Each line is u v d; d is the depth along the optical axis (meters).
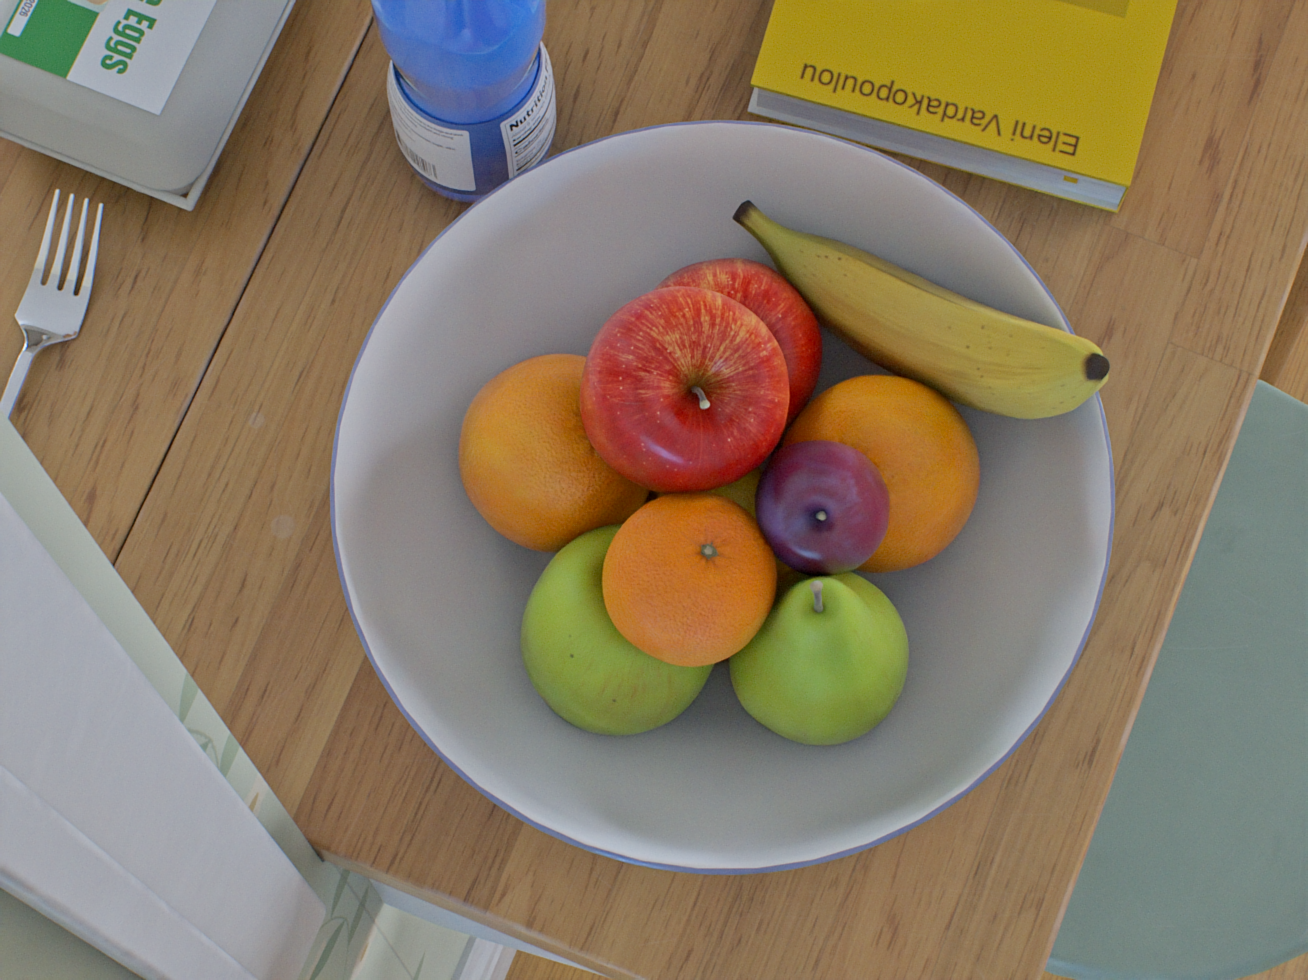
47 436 1.123
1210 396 1.134
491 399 1.039
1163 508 1.120
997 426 1.078
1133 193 1.158
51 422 1.125
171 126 1.090
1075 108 1.136
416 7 0.998
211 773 0.768
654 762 1.051
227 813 0.810
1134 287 1.147
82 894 0.666
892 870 1.078
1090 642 1.104
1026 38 1.145
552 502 1.028
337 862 1.100
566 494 1.027
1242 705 1.375
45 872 0.625
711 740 1.062
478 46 1.010
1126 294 1.146
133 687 0.649
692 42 1.175
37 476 0.571
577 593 1.012
